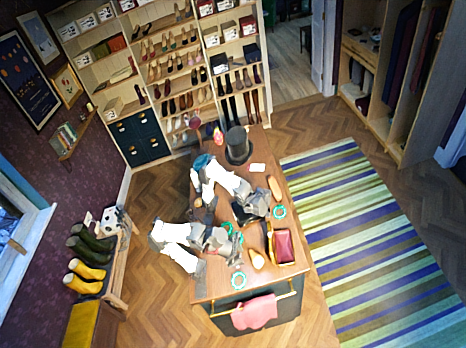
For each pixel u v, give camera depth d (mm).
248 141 1821
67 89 2250
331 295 1763
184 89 2867
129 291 2194
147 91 2731
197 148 1901
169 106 3119
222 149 1842
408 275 1679
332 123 3146
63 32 2136
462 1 1327
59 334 1587
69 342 1492
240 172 1631
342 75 3353
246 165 1662
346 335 1548
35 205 1758
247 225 1339
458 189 2019
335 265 1912
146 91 2728
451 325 1376
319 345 1560
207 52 2899
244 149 1671
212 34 2486
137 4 2211
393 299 1605
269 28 6635
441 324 1400
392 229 1966
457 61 1623
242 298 1206
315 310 1727
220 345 1721
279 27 6510
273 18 6046
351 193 2339
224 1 2287
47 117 1908
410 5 1840
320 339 1584
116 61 2736
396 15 2046
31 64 1791
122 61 2753
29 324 1368
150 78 2705
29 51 1780
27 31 1784
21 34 1724
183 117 3291
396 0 1956
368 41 2606
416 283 1623
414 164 2360
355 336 1526
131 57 2615
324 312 1699
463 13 1380
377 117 2830
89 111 2566
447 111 1954
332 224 2173
